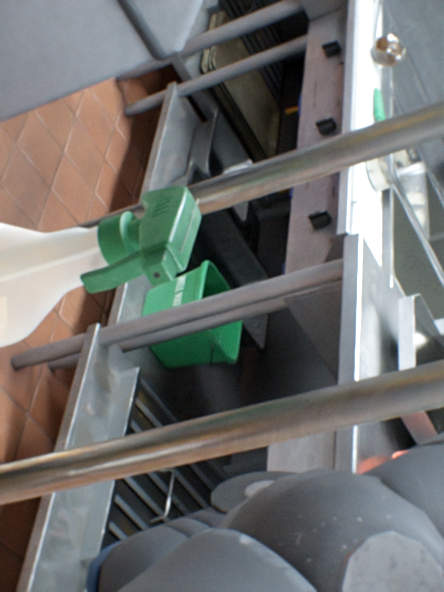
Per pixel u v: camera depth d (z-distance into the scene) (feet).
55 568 6.543
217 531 0.375
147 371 8.584
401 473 0.392
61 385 8.591
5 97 7.410
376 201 7.598
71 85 7.275
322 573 0.350
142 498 7.561
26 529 7.705
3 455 7.685
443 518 0.381
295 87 13.902
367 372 6.223
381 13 9.508
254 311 7.728
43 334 8.545
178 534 0.555
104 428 7.468
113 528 7.039
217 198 2.617
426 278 8.870
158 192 2.287
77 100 10.079
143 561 0.538
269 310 7.699
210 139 10.243
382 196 7.783
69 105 9.912
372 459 5.889
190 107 10.834
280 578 0.344
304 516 0.365
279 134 12.846
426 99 10.328
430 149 9.962
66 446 6.991
